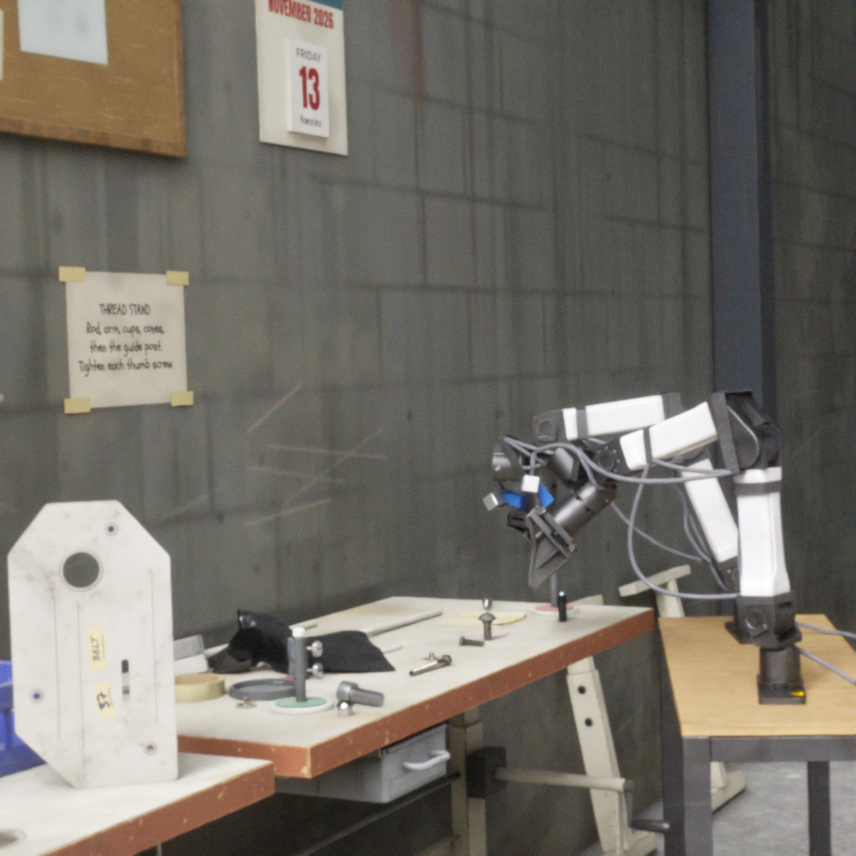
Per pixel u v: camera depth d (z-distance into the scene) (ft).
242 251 10.129
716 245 17.387
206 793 6.519
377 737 7.649
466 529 12.629
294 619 10.593
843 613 21.729
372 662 8.891
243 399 10.128
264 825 10.289
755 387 17.277
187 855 9.616
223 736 7.397
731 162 17.270
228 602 9.980
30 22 8.453
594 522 14.728
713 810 15.434
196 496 9.713
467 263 12.673
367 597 11.370
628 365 15.434
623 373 15.328
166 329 9.472
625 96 15.416
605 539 14.938
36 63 8.497
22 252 8.467
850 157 22.180
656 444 9.130
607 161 15.037
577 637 9.631
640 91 15.737
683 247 16.704
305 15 10.724
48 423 8.625
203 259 9.788
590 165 14.705
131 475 9.203
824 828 11.190
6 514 8.354
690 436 8.995
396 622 10.090
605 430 10.444
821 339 20.934
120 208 9.137
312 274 10.802
